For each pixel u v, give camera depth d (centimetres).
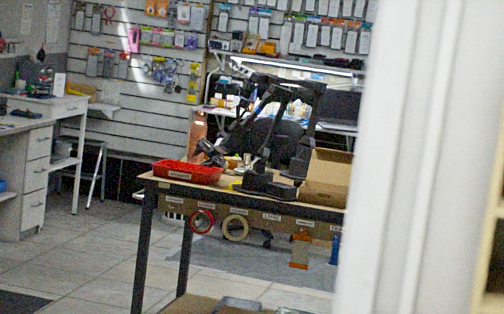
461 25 166.5
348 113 762.7
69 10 808.0
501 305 149.0
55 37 791.6
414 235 171.3
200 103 800.8
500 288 158.1
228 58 795.8
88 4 808.4
